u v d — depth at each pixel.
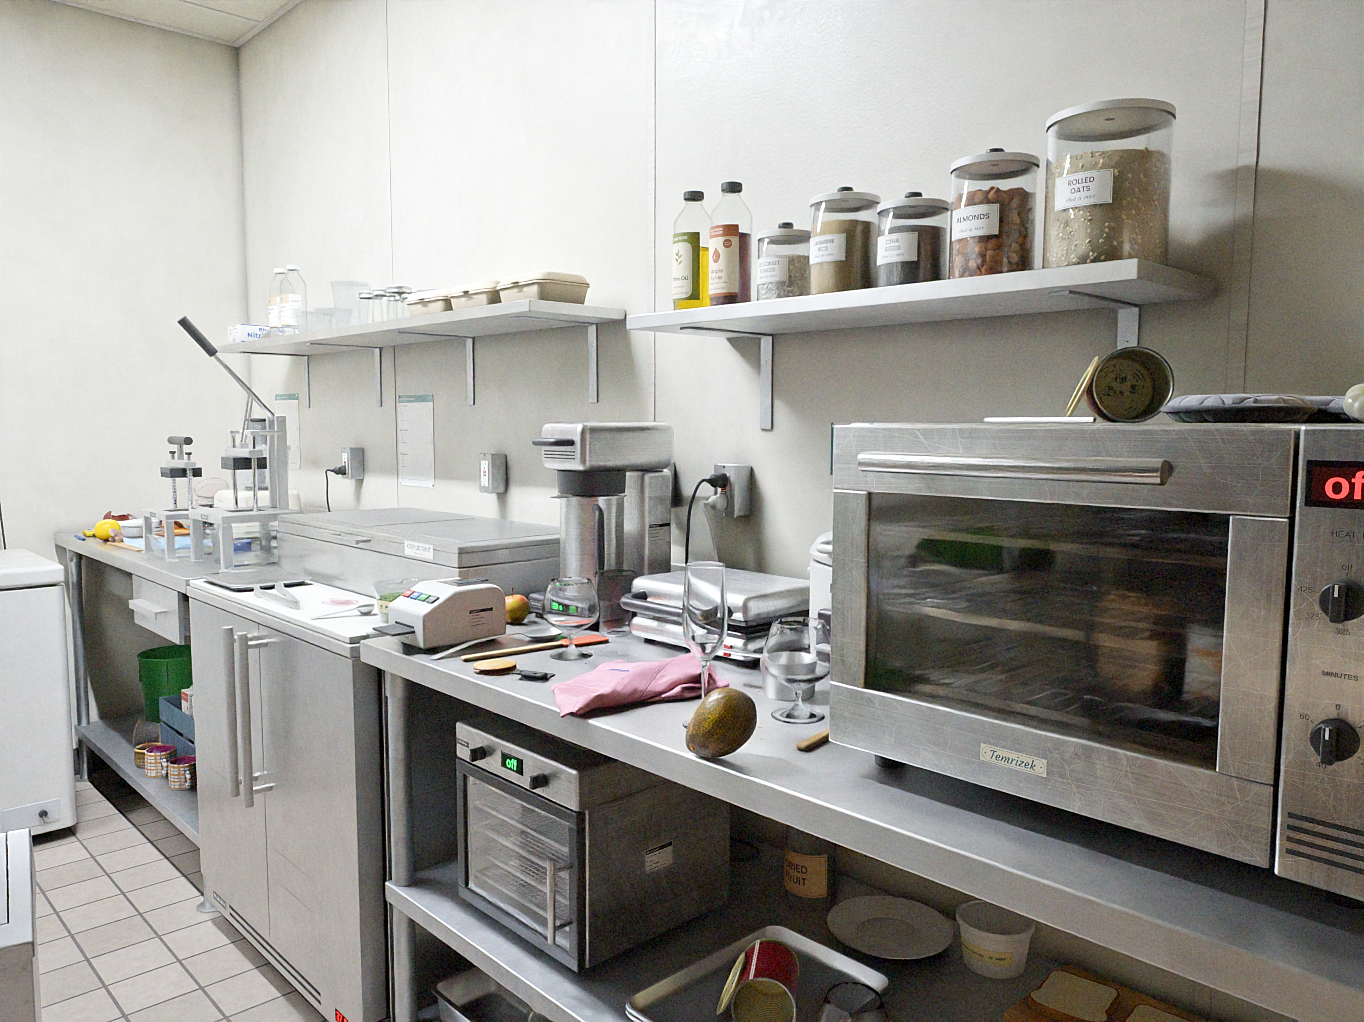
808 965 1.564
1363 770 0.768
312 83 3.426
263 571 2.536
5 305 3.421
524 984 1.542
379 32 3.068
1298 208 1.320
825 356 1.902
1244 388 1.380
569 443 1.914
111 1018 2.177
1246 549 0.818
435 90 2.855
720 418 2.113
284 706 2.106
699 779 1.189
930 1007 1.474
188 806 2.855
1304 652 0.792
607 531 1.972
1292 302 1.332
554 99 2.458
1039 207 1.577
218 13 3.562
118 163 3.627
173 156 3.750
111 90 3.595
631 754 1.279
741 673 1.594
